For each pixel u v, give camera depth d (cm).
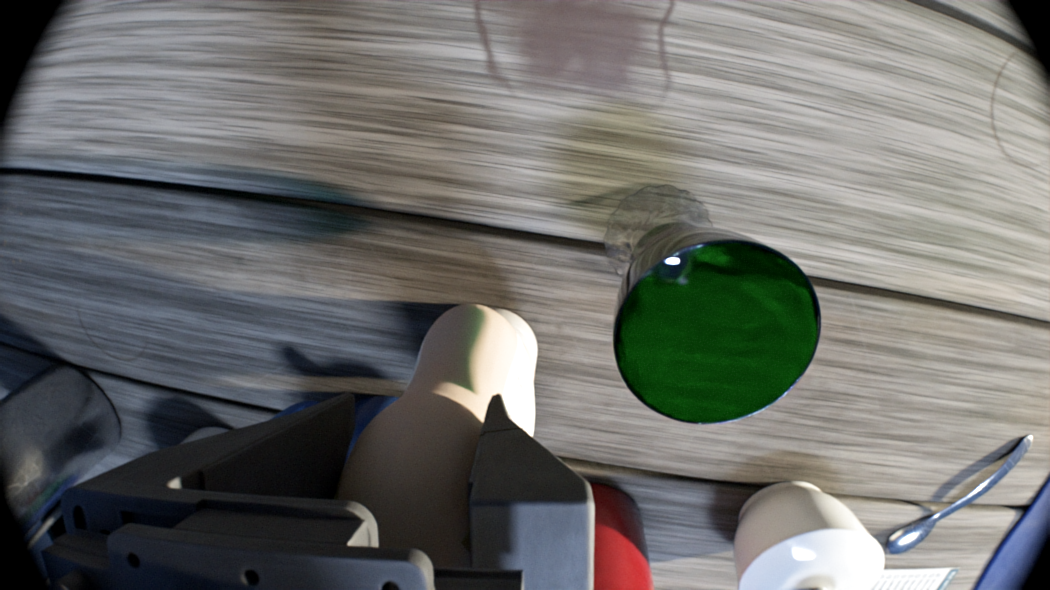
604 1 21.5
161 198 26.9
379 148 25.0
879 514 32.5
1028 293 25.2
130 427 34.7
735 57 22.0
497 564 7.9
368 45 23.0
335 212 26.8
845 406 29.0
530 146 24.4
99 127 25.4
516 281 27.4
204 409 33.1
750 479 31.8
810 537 26.1
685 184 24.6
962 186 23.3
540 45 22.4
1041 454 29.6
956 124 22.1
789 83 22.3
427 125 24.4
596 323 28.1
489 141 24.5
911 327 26.6
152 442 35.1
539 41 22.4
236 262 28.2
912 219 24.2
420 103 24.0
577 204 25.4
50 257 29.2
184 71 24.0
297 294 28.8
